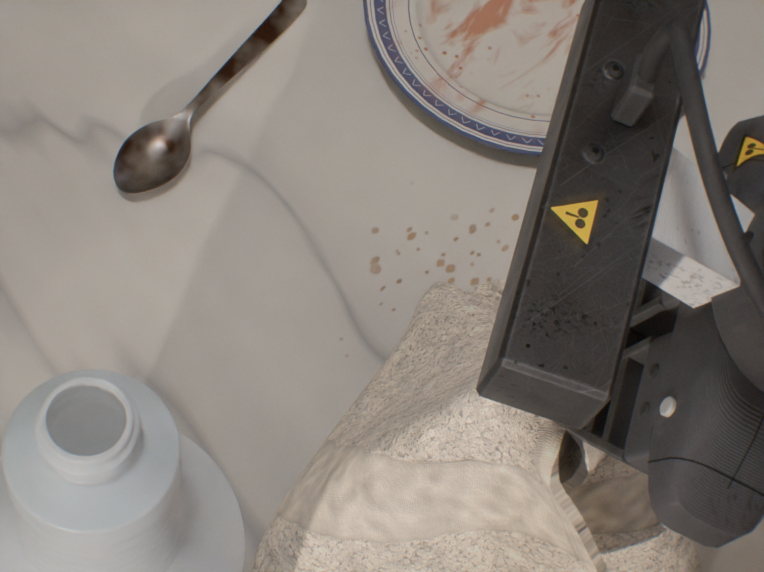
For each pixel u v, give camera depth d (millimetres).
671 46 437
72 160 803
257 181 805
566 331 449
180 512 525
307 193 804
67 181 798
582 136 471
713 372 492
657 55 447
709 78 851
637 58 463
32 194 794
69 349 760
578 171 467
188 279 780
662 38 441
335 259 790
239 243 790
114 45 834
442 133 825
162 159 804
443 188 811
